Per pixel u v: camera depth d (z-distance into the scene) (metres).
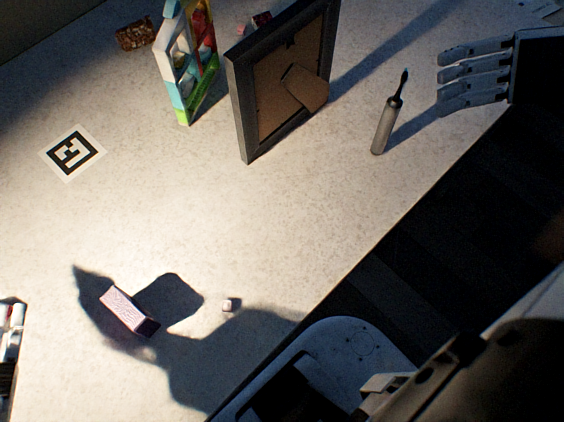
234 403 0.899
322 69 0.689
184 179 0.714
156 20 0.858
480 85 0.495
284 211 0.690
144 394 0.582
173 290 0.640
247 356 0.602
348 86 0.791
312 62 0.651
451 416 0.097
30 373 0.594
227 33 0.844
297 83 0.650
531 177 1.533
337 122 0.759
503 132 1.610
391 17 0.859
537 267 1.400
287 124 0.733
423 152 0.734
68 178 0.716
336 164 0.725
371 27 0.849
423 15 0.861
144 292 0.638
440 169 0.720
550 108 1.653
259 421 0.824
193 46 0.668
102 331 0.616
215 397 0.581
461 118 0.761
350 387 0.907
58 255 0.662
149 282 0.644
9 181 0.714
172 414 0.572
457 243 1.434
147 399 0.580
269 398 0.851
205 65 0.746
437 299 1.360
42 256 0.661
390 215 0.687
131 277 0.648
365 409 0.492
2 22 0.764
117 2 0.879
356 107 0.772
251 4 0.875
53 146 0.741
